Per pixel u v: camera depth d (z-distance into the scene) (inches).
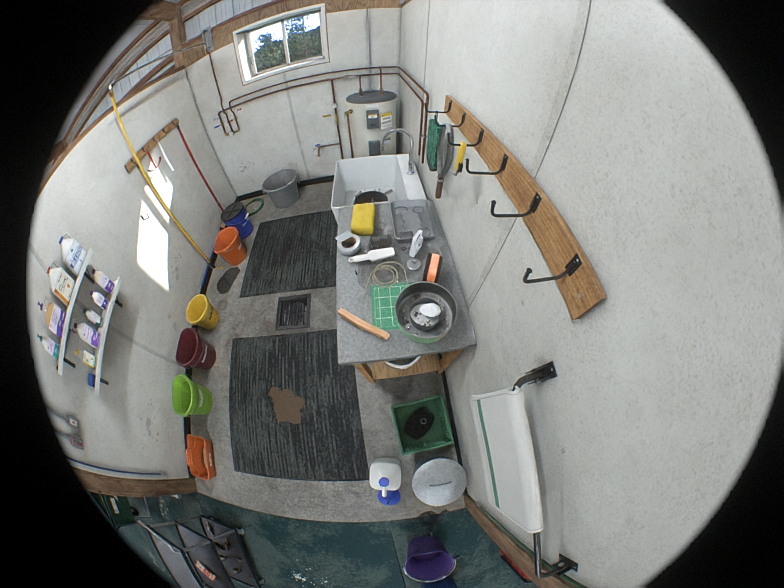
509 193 21.40
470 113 26.14
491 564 33.10
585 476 11.56
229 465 46.65
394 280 43.54
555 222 15.58
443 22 23.37
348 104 69.67
